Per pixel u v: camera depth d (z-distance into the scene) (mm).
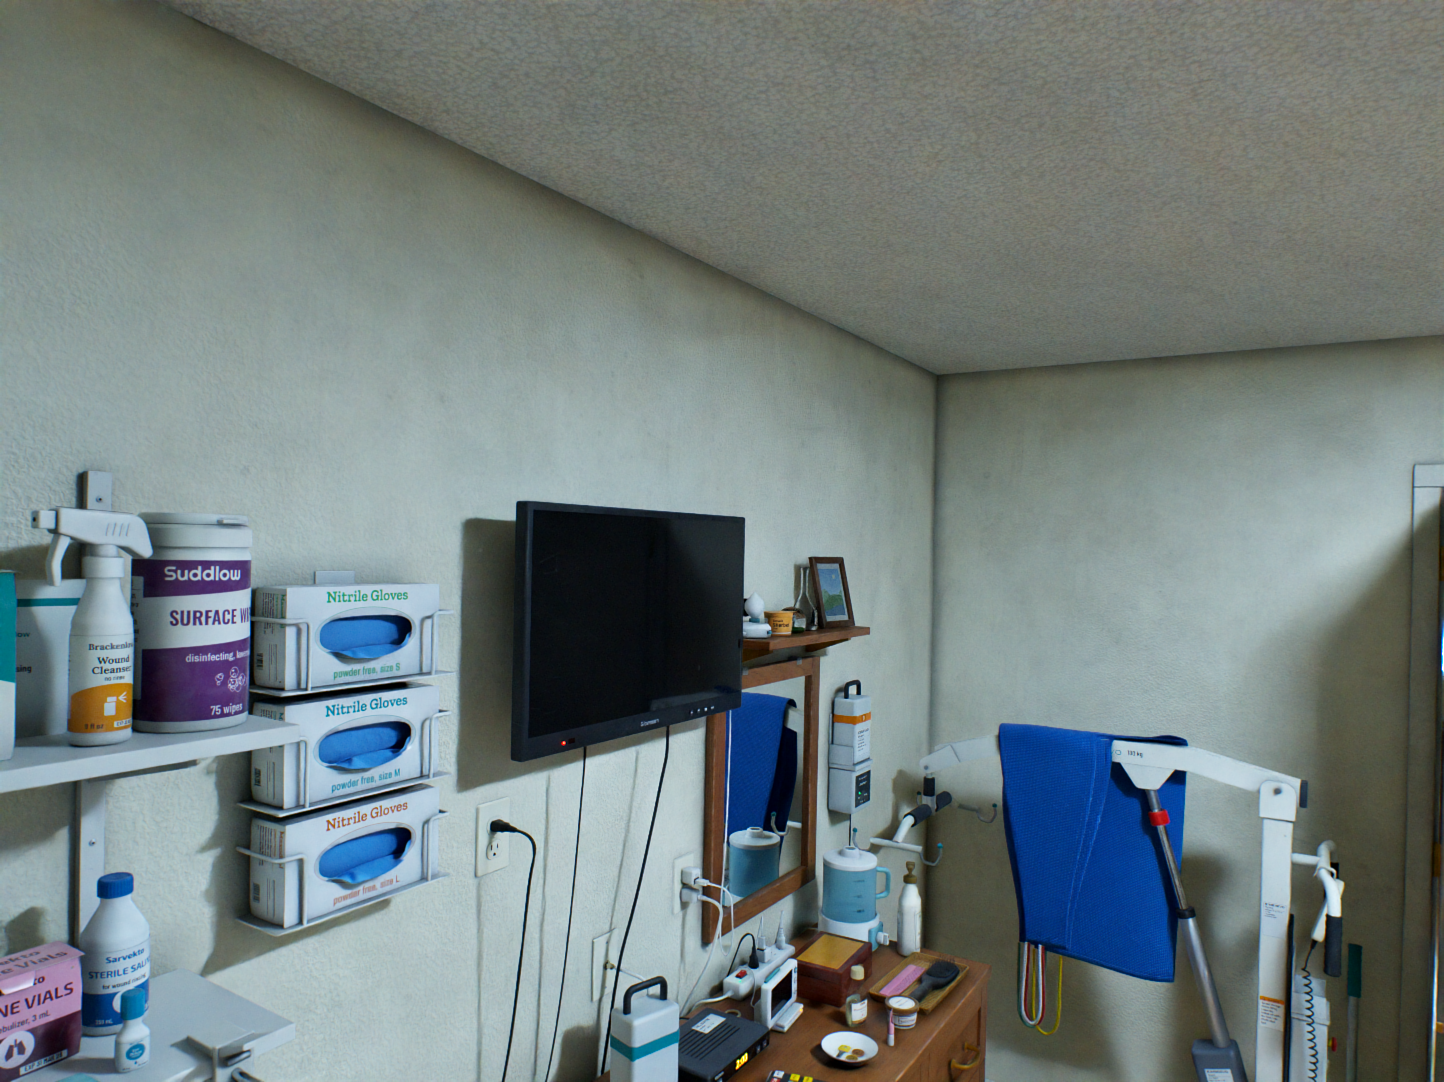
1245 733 2715
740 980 2045
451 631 1444
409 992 1385
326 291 1253
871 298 2274
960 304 2310
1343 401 2599
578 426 1683
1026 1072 3029
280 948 1210
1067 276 2055
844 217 1724
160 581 910
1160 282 2082
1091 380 2959
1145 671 2862
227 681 942
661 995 1660
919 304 2319
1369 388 2566
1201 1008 2762
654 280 1866
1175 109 1273
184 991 1033
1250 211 1641
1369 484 2563
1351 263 1911
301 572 1229
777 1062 1784
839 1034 1850
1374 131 1319
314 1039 1253
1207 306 2270
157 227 1068
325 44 1153
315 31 1123
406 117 1351
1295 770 2646
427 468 1400
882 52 1148
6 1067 845
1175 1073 2795
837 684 2600
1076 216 1689
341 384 1275
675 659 1754
